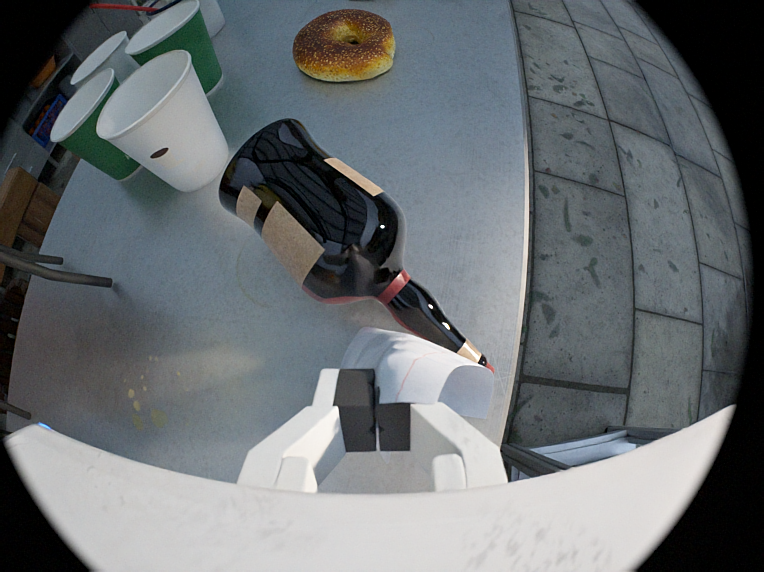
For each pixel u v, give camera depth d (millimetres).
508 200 206
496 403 171
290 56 281
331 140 237
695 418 728
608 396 836
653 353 841
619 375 847
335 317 198
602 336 894
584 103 1168
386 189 219
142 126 158
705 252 893
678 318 853
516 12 1432
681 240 928
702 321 825
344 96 251
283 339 198
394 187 218
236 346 200
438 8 285
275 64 280
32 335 233
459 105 234
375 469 169
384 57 239
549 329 930
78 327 224
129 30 1712
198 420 189
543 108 1177
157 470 51
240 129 256
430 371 85
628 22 1391
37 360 223
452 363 96
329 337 195
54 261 233
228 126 260
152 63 179
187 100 173
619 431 687
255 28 315
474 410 170
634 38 1324
